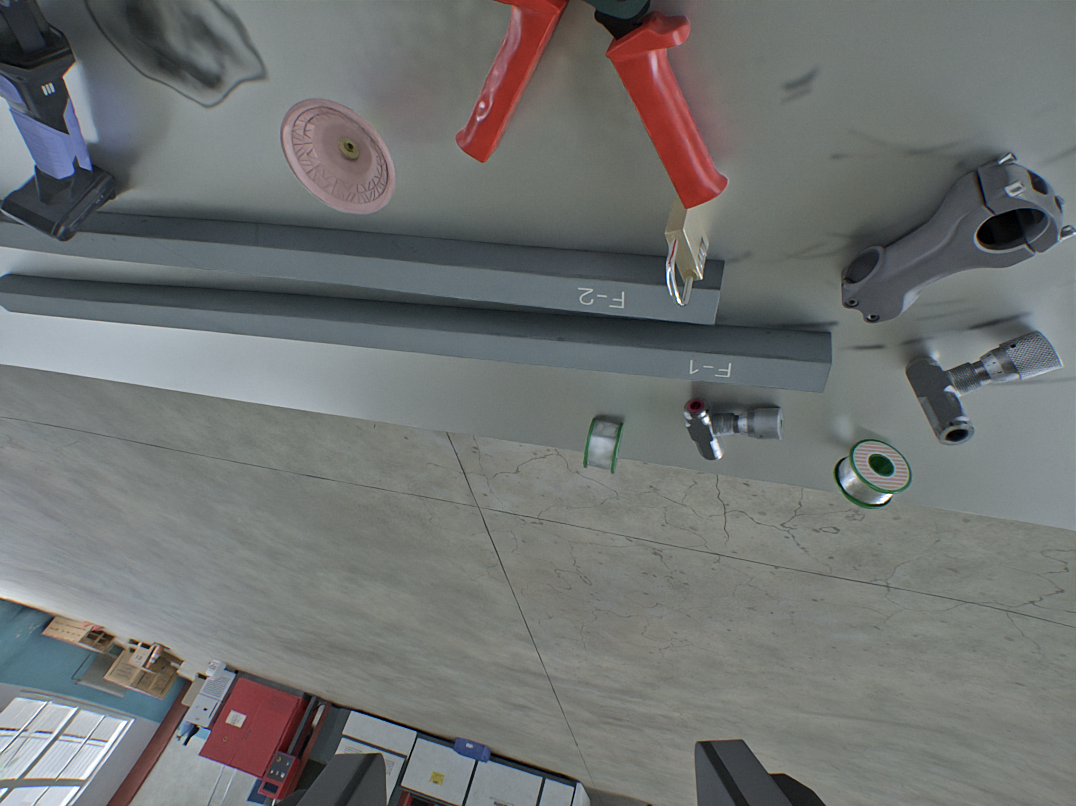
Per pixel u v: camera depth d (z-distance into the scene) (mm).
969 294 477
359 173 517
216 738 10611
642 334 583
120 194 677
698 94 421
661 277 514
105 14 510
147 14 496
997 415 562
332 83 496
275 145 562
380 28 449
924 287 484
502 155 503
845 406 610
